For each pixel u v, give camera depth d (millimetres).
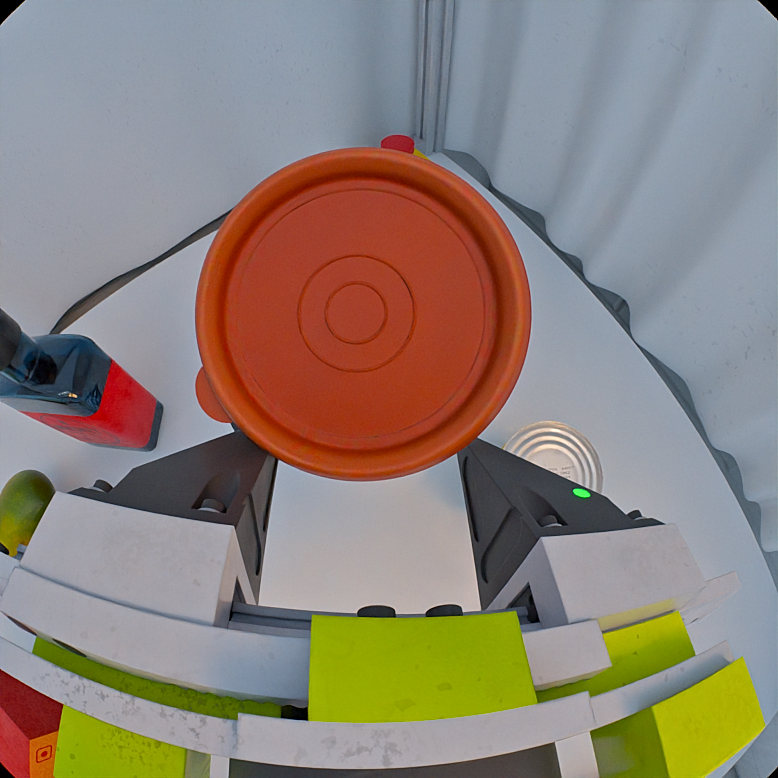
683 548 72
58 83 184
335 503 333
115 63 213
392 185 94
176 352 391
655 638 61
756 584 276
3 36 93
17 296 335
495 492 100
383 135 503
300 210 97
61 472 338
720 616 270
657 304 339
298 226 97
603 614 59
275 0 242
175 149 347
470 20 316
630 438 350
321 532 324
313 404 106
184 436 356
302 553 316
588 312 405
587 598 62
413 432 106
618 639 62
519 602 79
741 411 290
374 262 99
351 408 106
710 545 302
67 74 183
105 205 339
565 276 424
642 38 175
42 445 349
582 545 72
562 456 246
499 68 348
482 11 298
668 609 66
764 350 246
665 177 258
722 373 310
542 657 51
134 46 211
